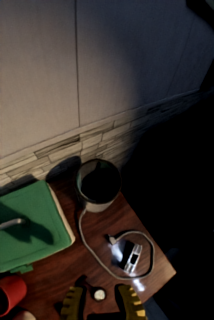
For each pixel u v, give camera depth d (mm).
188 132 595
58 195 390
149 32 206
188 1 164
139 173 745
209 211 582
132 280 223
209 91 801
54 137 298
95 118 330
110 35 184
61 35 152
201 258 494
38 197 263
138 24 184
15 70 157
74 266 254
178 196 569
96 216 349
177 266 588
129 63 250
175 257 678
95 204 257
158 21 191
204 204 619
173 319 337
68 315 54
